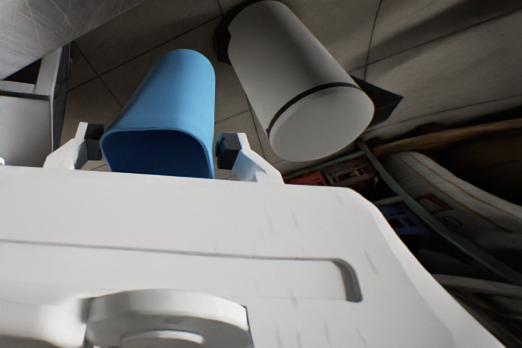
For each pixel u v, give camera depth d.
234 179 2.140
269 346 0.091
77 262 0.110
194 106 0.163
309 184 1.928
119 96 1.486
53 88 0.583
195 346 0.101
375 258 0.113
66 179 0.134
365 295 0.103
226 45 1.233
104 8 0.315
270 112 0.904
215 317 0.087
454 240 1.482
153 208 0.125
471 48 1.437
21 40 0.336
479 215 1.594
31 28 0.326
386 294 0.104
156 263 0.111
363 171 1.804
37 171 0.137
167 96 0.170
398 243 0.119
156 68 0.204
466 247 1.465
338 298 0.104
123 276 0.107
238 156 0.170
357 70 1.456
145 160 0.213
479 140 1.772
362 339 0.094
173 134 0.228
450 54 1.444
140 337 0.096
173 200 0.129
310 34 0.994
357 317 0.098
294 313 0.097
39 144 0.624
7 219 0.118
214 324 0.090
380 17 1.254
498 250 1.559
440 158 1.926
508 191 1.737
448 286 1.445
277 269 0.111
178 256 0.113
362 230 0.122
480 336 0.102
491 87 1.631
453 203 1.640
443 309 0.104
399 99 0.836
